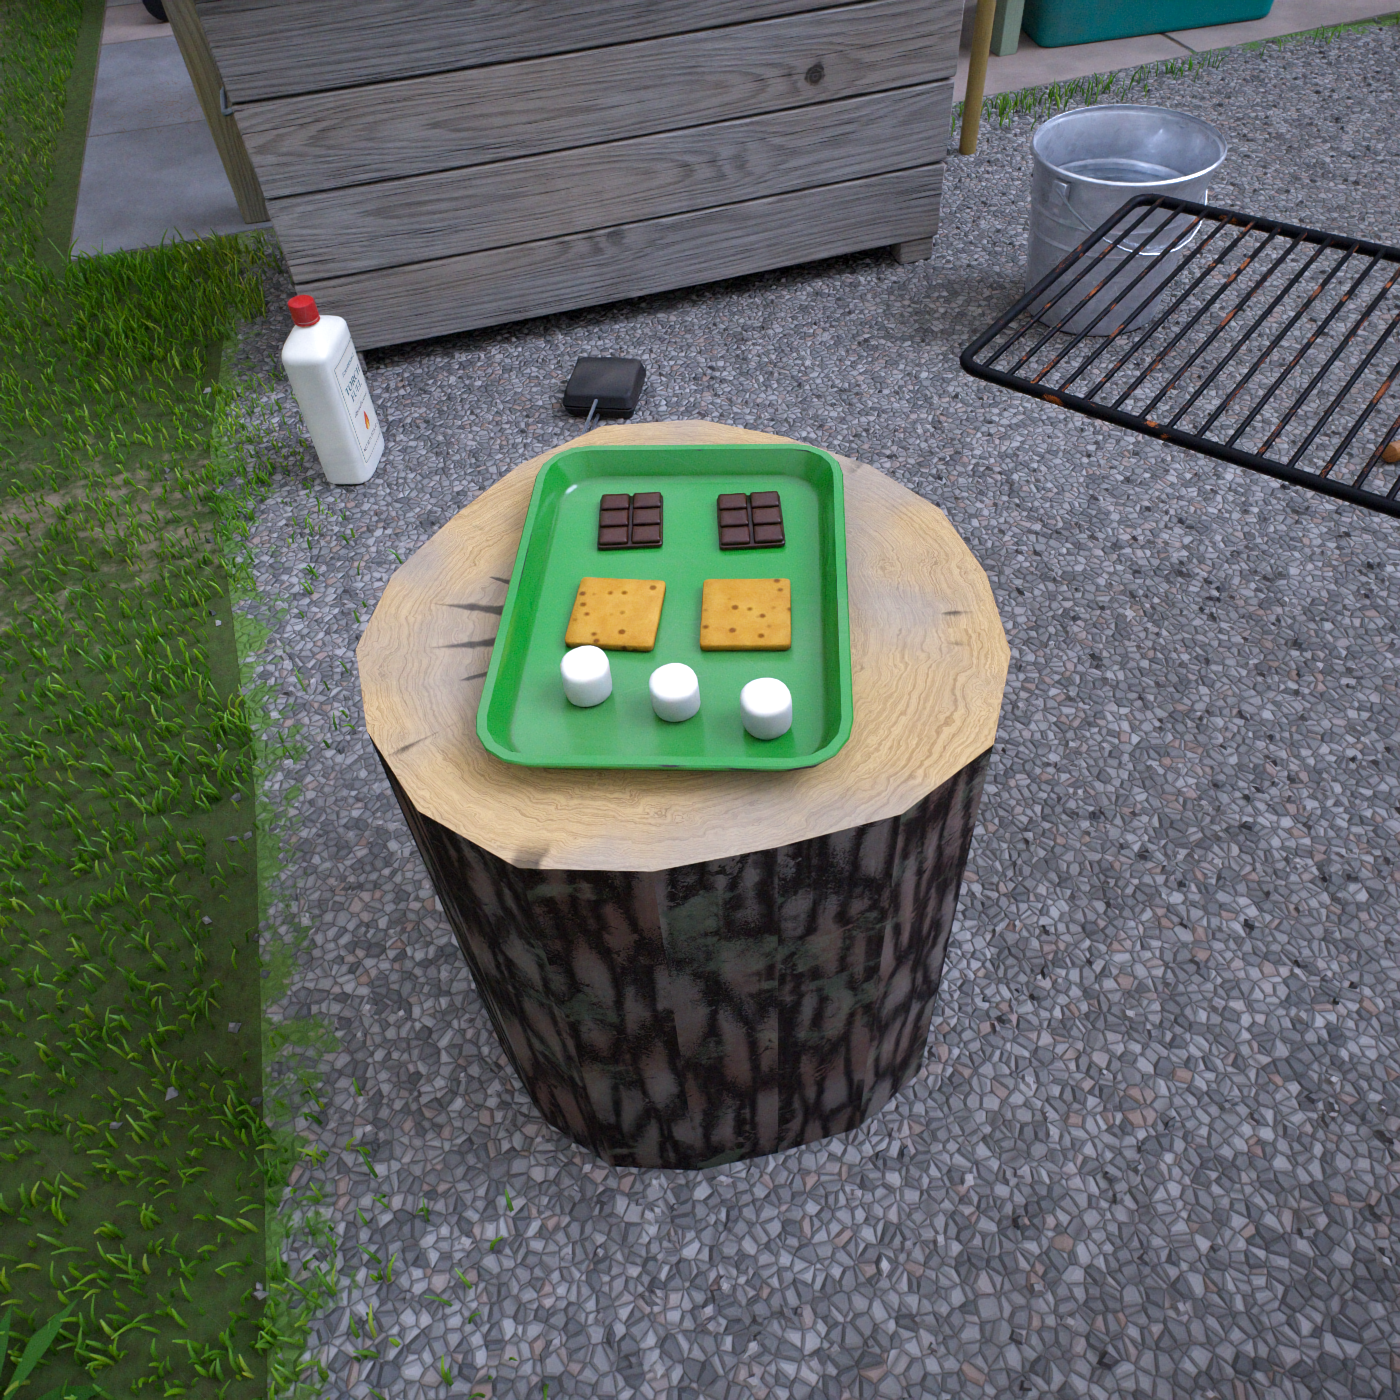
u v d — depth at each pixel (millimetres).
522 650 711
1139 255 1644
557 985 710
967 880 1119
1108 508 1486
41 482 1635
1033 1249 893
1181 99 2323
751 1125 895
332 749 1280
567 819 629
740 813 626
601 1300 885
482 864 638
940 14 1664
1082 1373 837
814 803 627
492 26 1507
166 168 2368
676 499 812
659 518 786
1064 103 2317
